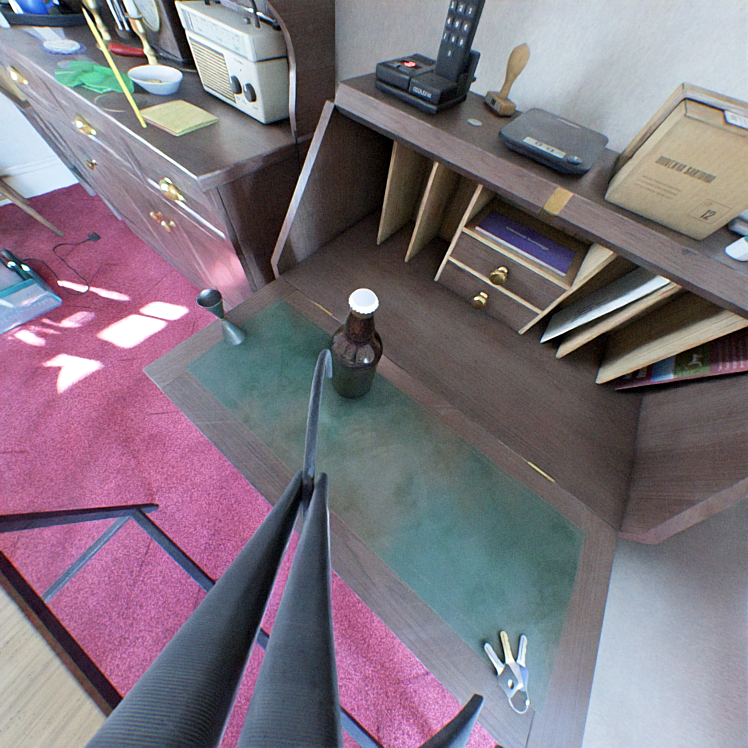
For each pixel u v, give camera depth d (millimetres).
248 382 441
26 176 1537
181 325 1298
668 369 473
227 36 556
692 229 304
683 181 283
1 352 1124
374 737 664
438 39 489
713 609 503
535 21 407
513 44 436
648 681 515
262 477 374
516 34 427
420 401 463
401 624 316
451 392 480
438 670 301
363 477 390
